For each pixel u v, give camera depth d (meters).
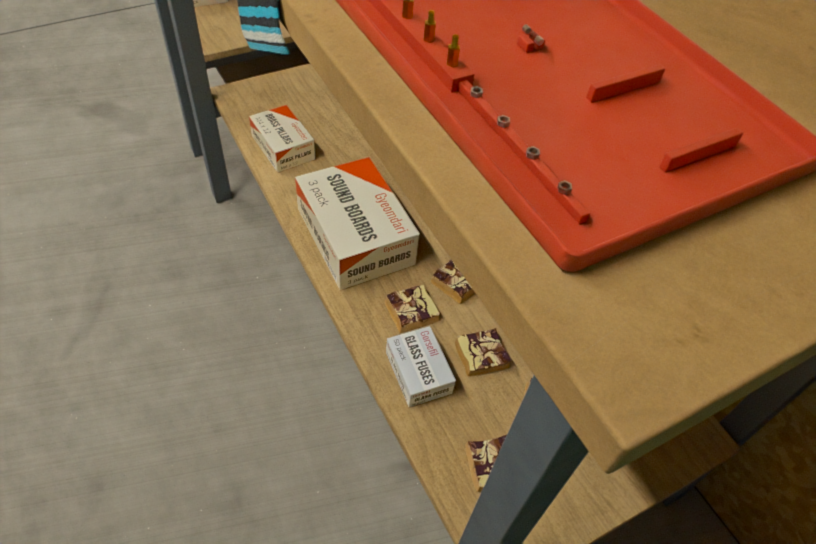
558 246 0.314
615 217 0.345
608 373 0.288
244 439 1.195
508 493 0.484
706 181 0.369
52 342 1.289
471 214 0.343
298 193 1.123
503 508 0.505
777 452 0.988
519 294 0.312
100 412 1.205
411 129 0.382
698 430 0.954
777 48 0.473
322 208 1.067
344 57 0.423
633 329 0.304
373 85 0.406
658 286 0.321
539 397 0.386
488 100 0.400
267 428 1.212
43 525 1.072
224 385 1.260
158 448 1.171
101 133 1.681
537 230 0.326
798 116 0.421
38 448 1.153
